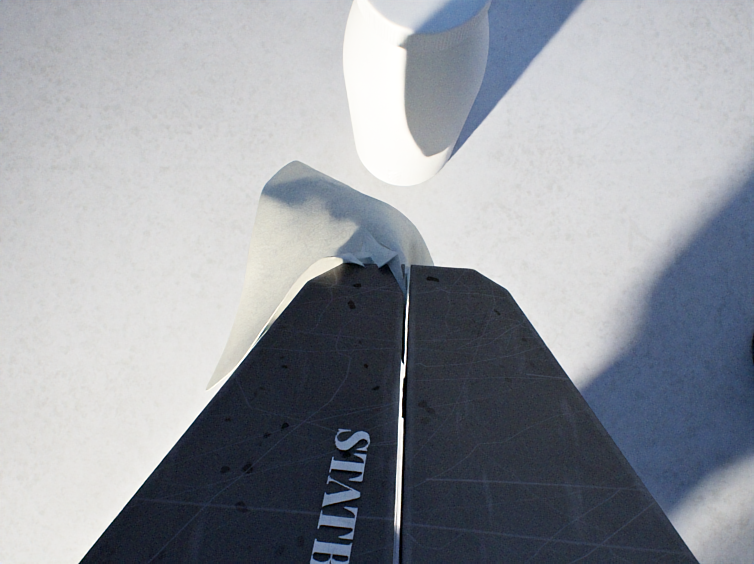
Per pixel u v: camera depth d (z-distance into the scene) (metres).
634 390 0.359
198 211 0.365
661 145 0.366
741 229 0.363
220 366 0.135
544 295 0.362
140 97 0.369
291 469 0.073
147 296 0.363
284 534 0.067
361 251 0.106
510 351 0.088
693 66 0.368
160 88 0.369
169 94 0.369
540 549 0.066
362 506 0.070
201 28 0.370
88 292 0.364
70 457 0.359
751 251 0.363
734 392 0.359
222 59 0.369
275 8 0.371
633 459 0.358
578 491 0.072
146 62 0.370
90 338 0.362
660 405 0.359
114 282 0.364
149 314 0.363
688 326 0.361
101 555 0.065
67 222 0.366
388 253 0.103
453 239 0.364
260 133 0.367
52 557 0.357
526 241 0.364
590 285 0.362
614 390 0.359
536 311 0.362
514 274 0.363
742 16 0.369
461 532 0.067
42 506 0.358
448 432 0.077
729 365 0.360
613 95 0.367
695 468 0.357
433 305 0.095
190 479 0.072
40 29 0.371
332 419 0.079
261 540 0.067
